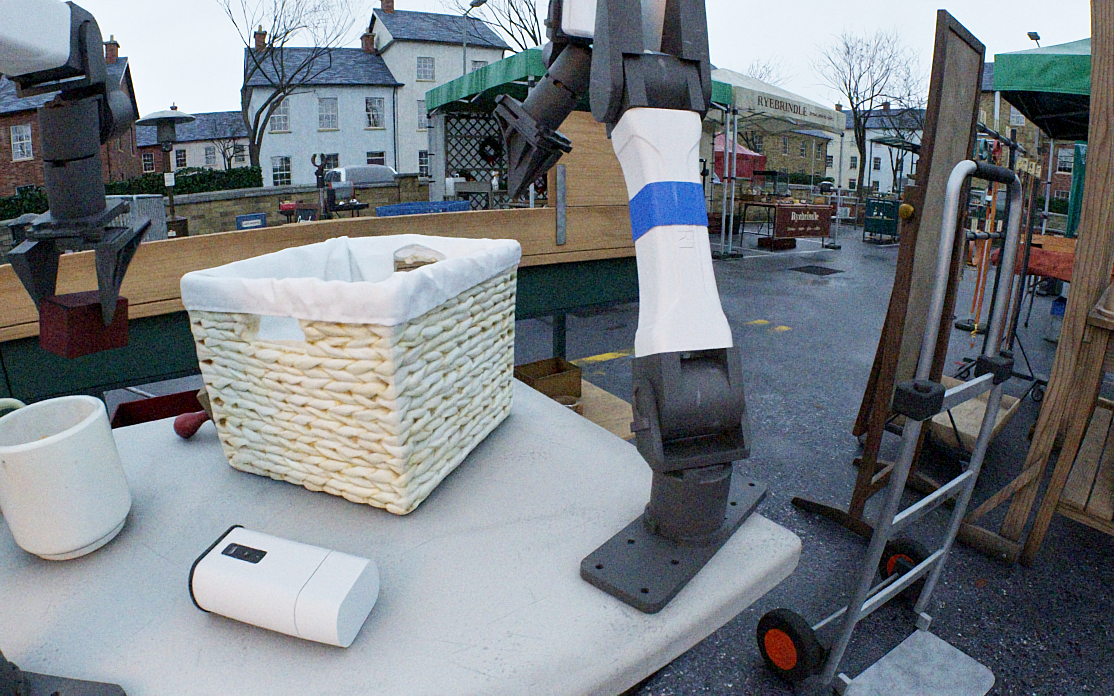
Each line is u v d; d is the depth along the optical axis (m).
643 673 0.322
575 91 0.642
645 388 0.397
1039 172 2.155
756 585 0.382
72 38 0.315
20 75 0.305
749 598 0.382
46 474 0.316
